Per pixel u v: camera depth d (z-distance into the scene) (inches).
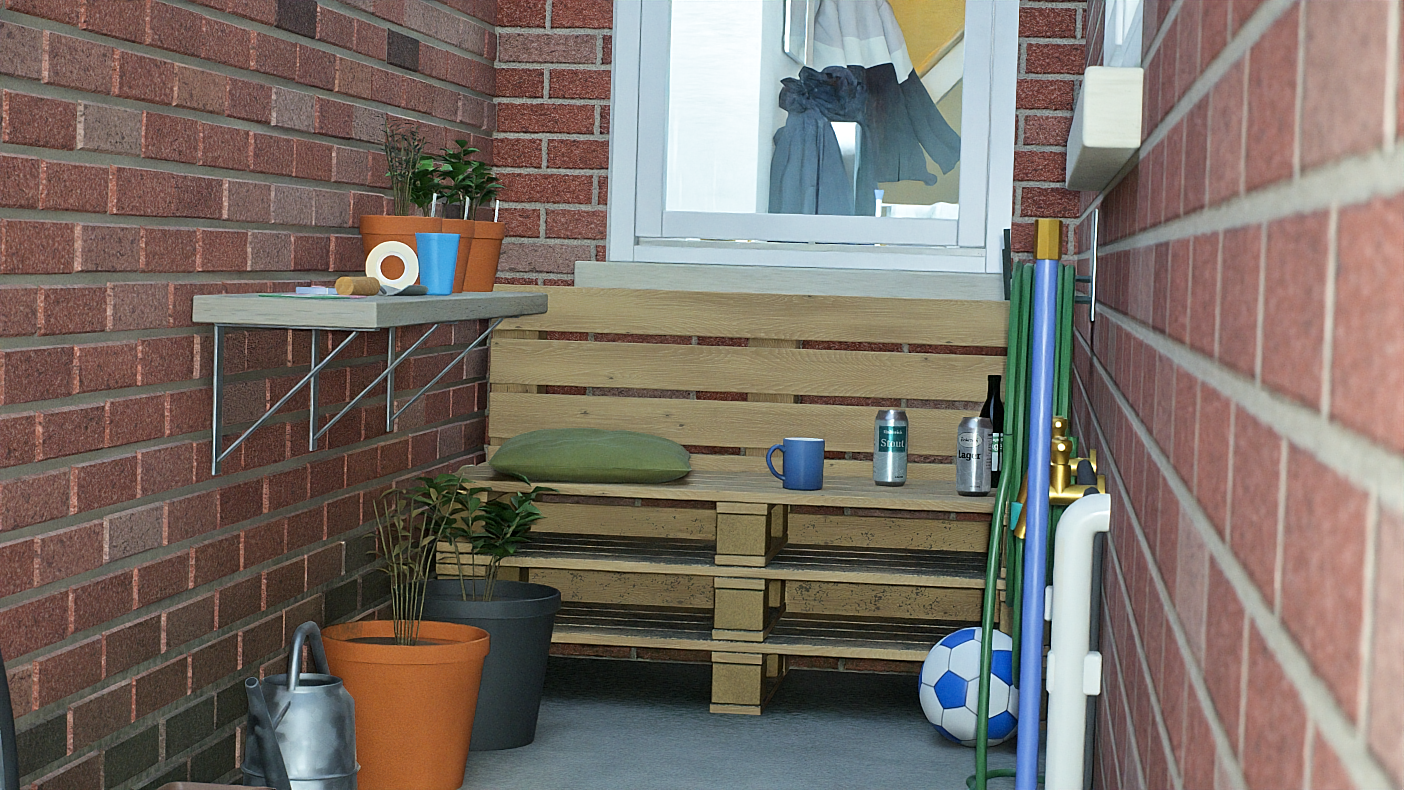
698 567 188.43
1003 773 168.12
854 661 209.82
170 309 133.79
